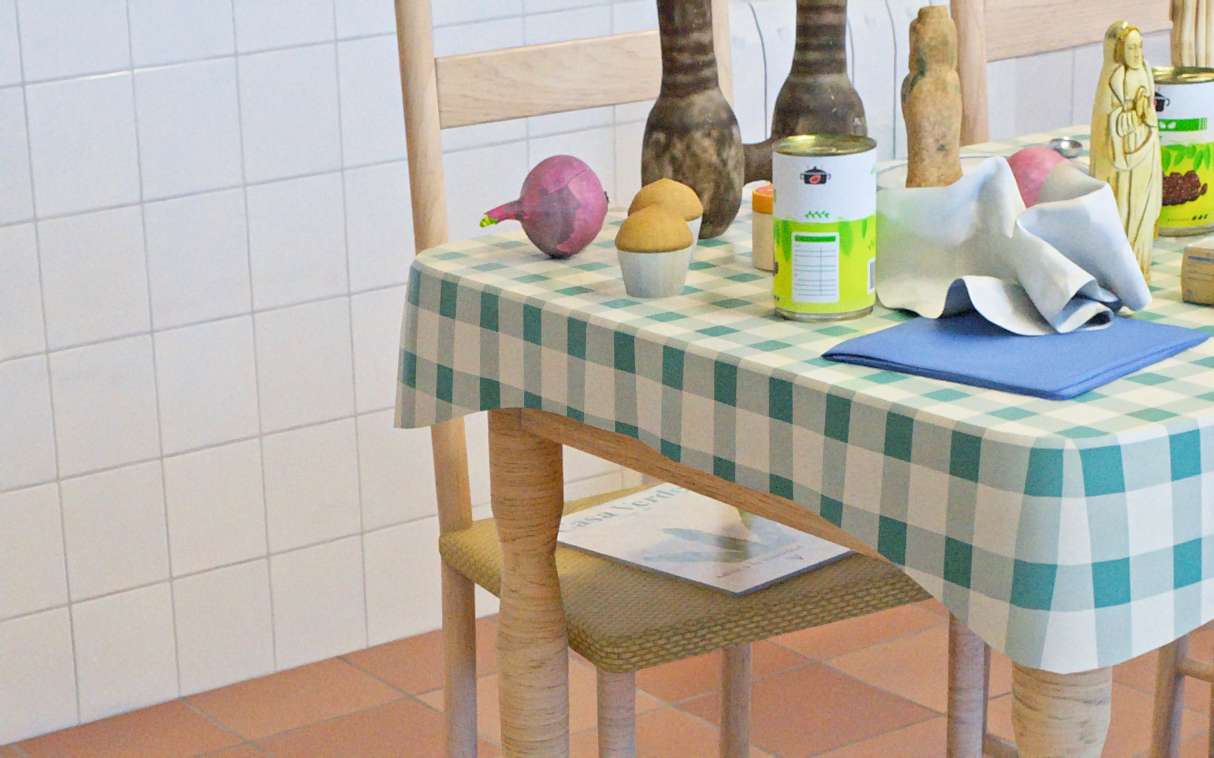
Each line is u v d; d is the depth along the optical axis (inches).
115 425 135.66
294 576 143.58
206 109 134.09
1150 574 63.37
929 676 138.46
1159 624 63.81
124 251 133.58
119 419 135.70
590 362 77.11
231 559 141.22
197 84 133.50
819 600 92.00
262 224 137.37
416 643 147.52
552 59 99.59
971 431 64.01
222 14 133.30
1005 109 155.80
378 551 146.08
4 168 129.11
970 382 67.31
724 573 93.84
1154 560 63.35
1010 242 74.69
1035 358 68.71
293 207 138.09
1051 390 65.62
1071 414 64.37
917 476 65.73
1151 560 63.31
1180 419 63.44
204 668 141.96
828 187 73.25
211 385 138.05
